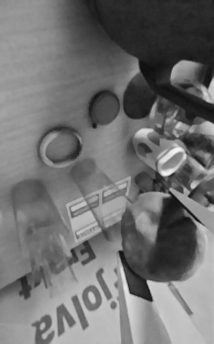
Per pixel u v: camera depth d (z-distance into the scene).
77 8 0.175
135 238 0.109
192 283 2.667
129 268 0.113
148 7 0.116
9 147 0.229
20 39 0.168
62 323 0.515
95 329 0.501
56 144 0.264
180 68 0.296
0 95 0.188
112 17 0.142
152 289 0.562
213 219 0.073
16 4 0.152
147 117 0.331
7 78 0.182
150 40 0.138
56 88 0.214
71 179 0.329
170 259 0.098
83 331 0.499
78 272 0.609
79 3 0.174
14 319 0.526
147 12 0.119
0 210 0.287
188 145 0.351
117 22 0.141
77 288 0.575
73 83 0.220
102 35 0.203
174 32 0.117
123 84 0.259
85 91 0.235
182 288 2.629
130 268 0.114
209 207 2.627
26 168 0.263
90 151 0.310
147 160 0.313
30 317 0.528
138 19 0.127
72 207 0.383
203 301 2.506
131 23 0.133
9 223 0.317
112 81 0.247
